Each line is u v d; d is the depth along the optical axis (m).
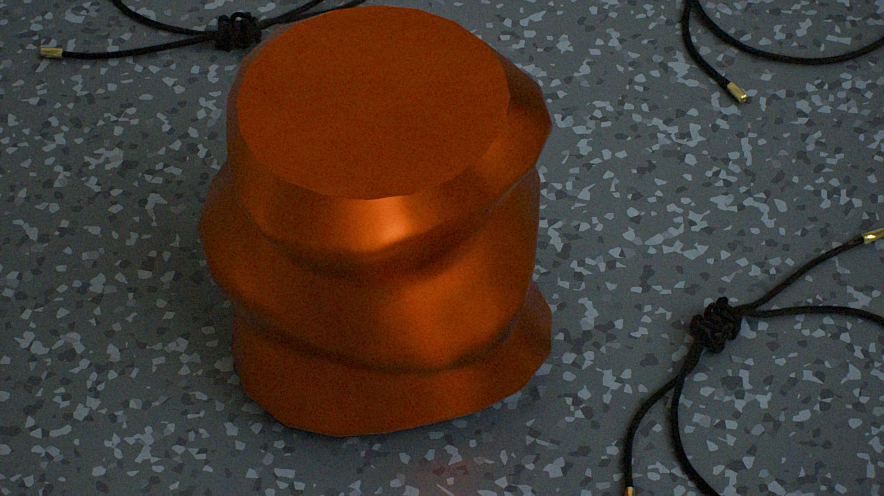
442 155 0.460
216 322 0.527
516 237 0.484
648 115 0.563
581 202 0.546
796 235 0.538
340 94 0.472
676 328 0.521
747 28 0.581
